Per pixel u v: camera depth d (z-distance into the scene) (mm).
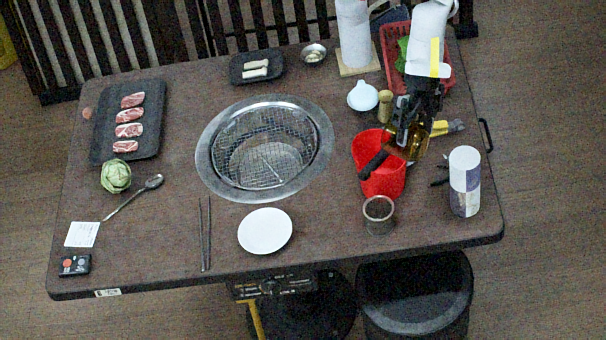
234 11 3528
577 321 2664
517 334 2672
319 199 2200
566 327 2656
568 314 2688
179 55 3663
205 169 2327
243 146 2369
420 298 2279
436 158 2235
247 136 2471
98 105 2549
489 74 3502
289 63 2576
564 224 2933
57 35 3548
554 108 3318
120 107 2551
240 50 3664
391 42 2568
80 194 2337
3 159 3598
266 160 2415
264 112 2490
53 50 3637
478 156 1999
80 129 2520
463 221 2083
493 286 2811
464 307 2254
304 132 2371
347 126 2361
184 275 2097
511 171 3134
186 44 3929
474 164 1984
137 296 3000
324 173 2257
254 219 2173
